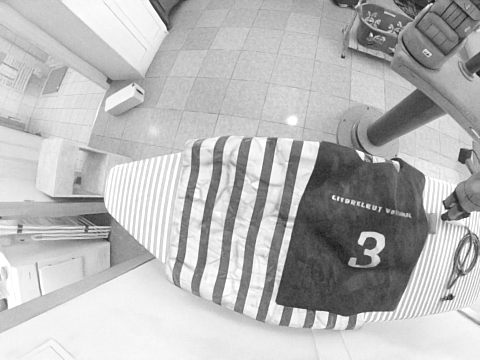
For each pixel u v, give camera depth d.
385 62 1.335
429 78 0.395
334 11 1.404
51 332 0.116
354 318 0.294
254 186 0.337
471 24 0.205
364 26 0.998
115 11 0.709
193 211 0.332
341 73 1.312
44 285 0.467
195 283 0.300
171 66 1.327
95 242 1.015
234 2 1.419
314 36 1.356
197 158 0.329
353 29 1.229
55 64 1.364
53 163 0.564
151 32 1.147
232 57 1.327
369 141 1.106
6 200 0.320
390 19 1.053
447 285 0.307
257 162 0.330
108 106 1.145
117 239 1.157
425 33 0.319
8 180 0.461
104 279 0.330
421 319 0.418
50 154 0.570
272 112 1.271
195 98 1.287
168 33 1.372
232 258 0.323
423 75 0.401
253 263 0.323
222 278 0.310
